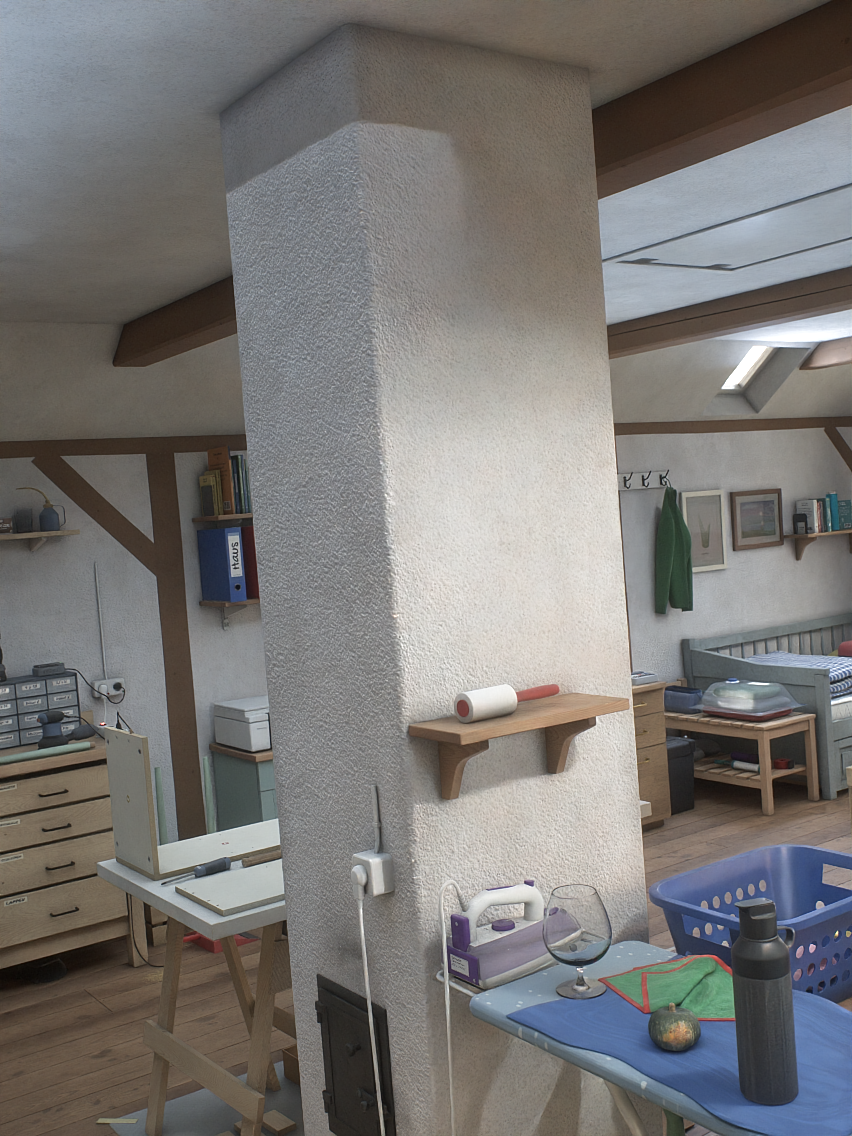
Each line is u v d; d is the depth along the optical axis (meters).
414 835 2.108
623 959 2.077
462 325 2.171
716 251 4.224
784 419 7.809
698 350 6.731
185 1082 3.753
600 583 2.357
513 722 2.042
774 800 6.571
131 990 4.546
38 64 2.117
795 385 7.526
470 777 2.176
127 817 3.369
